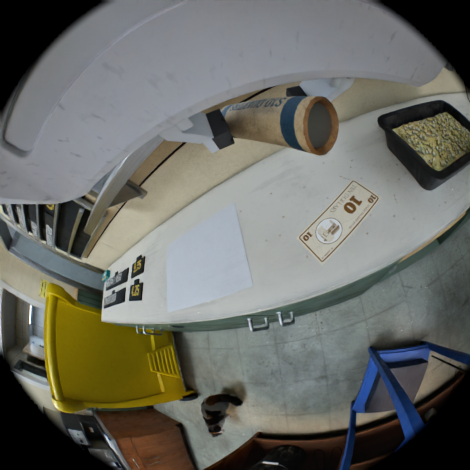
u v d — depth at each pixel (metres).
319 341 0.850
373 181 0.235
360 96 0.259
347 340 0.754
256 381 0.910
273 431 0.605
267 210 0.341
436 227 0.138
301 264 0.260
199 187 0.485
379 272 0.229
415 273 0.644
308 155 0.339
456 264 0.419
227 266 0.338
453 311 0.328
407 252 0.167
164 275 0.446
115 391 0.540
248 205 0.375
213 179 0.469
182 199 0.514
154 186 0.450
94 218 0.316
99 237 0.601
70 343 0.504
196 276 0.374
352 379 0.599
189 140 0.070
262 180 0.384
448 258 0.485
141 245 0.614
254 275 0.299
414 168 0.166
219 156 0.408
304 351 0.868
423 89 0.149
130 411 0.865
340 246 0.234
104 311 0.664
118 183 0.259
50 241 0.462
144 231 0.618
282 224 0.310
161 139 0.214
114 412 0.690
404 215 0.184
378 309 0.724
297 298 0.241
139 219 0.555
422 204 0.165
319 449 0.298
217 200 0.444
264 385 0.868
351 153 0.279
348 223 0.239
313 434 0.463
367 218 0.223
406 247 0.168
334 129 0.058
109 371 0.623
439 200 0.141
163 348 1.114
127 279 0.586
